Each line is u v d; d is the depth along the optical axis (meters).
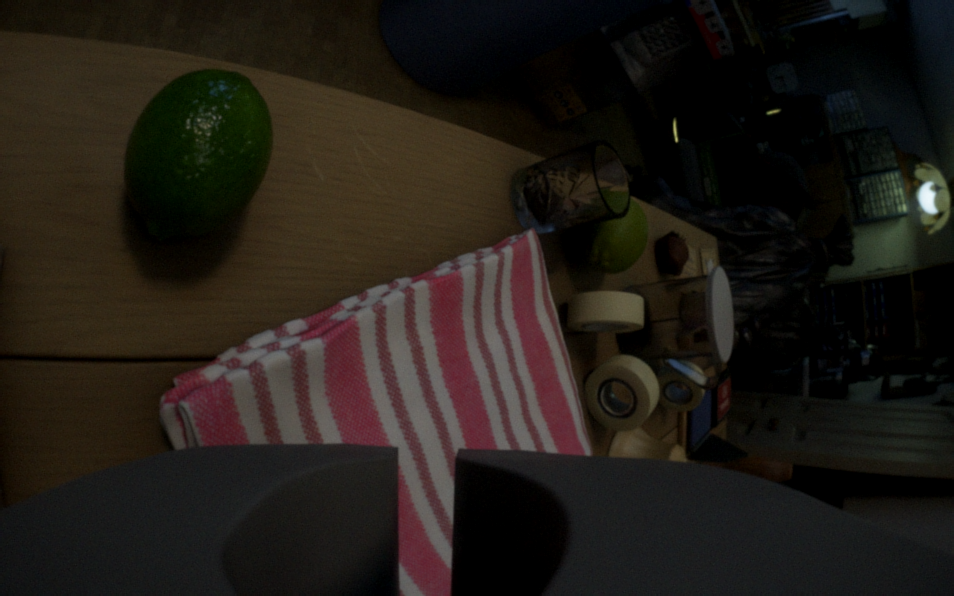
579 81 1.510
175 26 0.740
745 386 1.415
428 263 0.232
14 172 0.092
